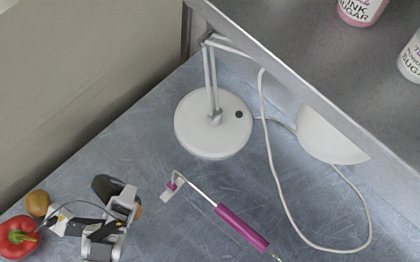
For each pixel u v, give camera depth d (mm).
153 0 994
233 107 1097
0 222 985
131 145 1068
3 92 834
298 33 577
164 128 1088
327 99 544
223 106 1096
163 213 1013
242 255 989
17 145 985
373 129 533
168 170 1050
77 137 1161
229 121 1082
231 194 1038
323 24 584
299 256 995
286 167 1070
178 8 1097
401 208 1026
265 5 590
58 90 959
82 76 990
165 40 1158
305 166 1073
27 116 940
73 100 1029
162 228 1001
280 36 573
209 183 1045
